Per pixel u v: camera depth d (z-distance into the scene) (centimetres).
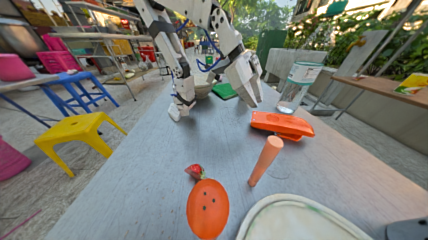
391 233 11.7
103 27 123.5
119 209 13.8
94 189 15.7
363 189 15.8
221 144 22.7
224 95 41.1
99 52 258.0
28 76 61.4
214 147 22.0
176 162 19.3
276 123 23.2
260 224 11.4
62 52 191.6
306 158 20.0
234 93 43.0
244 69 16.5
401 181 16.7
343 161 19.5
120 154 20.6
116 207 14.0
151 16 17.3
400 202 14.5
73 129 59.7
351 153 20.9
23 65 60.0
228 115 31.6
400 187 16.1
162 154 20.6
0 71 54.5
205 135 24.8
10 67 56.0
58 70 196.1
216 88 47.5
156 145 22.4
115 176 17.2
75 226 12.6
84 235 12.0
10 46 167.4
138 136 24.5
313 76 24.8
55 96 70.7
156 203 14.4
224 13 14.2
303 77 25.4
